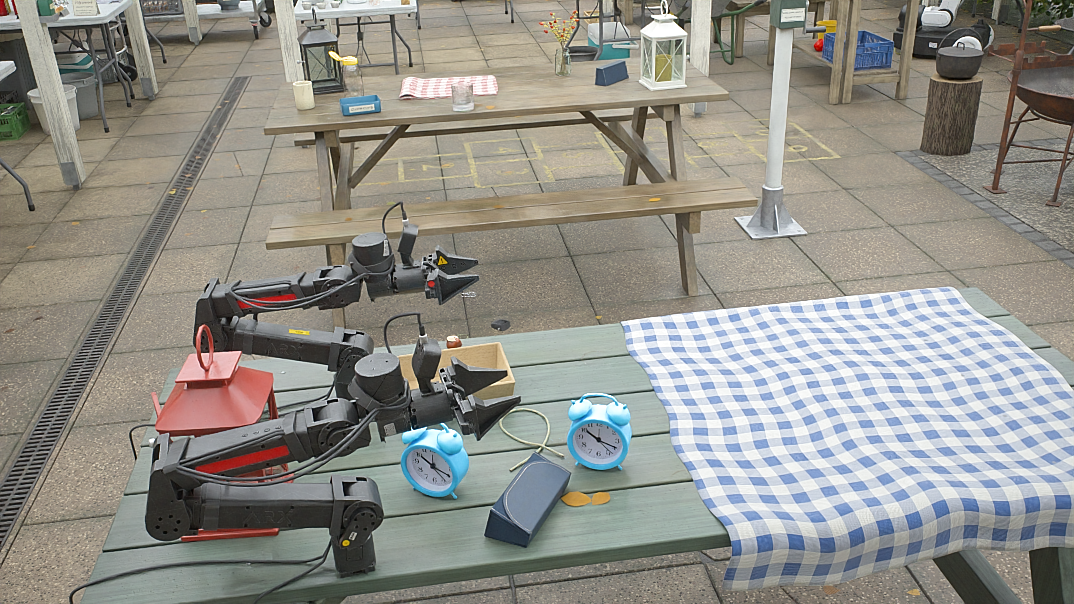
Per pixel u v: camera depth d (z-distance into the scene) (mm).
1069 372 1871
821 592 2397
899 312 2113
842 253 4197
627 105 3762
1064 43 7573
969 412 1760
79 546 2657
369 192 5115
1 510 2821
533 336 2081
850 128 5805
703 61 5946
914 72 6941
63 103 5122
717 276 4038
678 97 3778
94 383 3455
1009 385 1836
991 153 5304
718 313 2124
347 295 1736
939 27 7260
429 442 1554
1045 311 3657
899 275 3985
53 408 3306
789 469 1629
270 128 3605
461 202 3672
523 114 3719
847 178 5035
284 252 4437
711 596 2399
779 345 2005
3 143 6192
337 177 4472
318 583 1428
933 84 5199
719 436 1722
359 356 1792
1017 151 5318
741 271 4073
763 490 1582
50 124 5127
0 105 6408
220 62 8103
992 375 1870
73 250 4553
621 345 2031
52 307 4011
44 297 4100
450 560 1461
